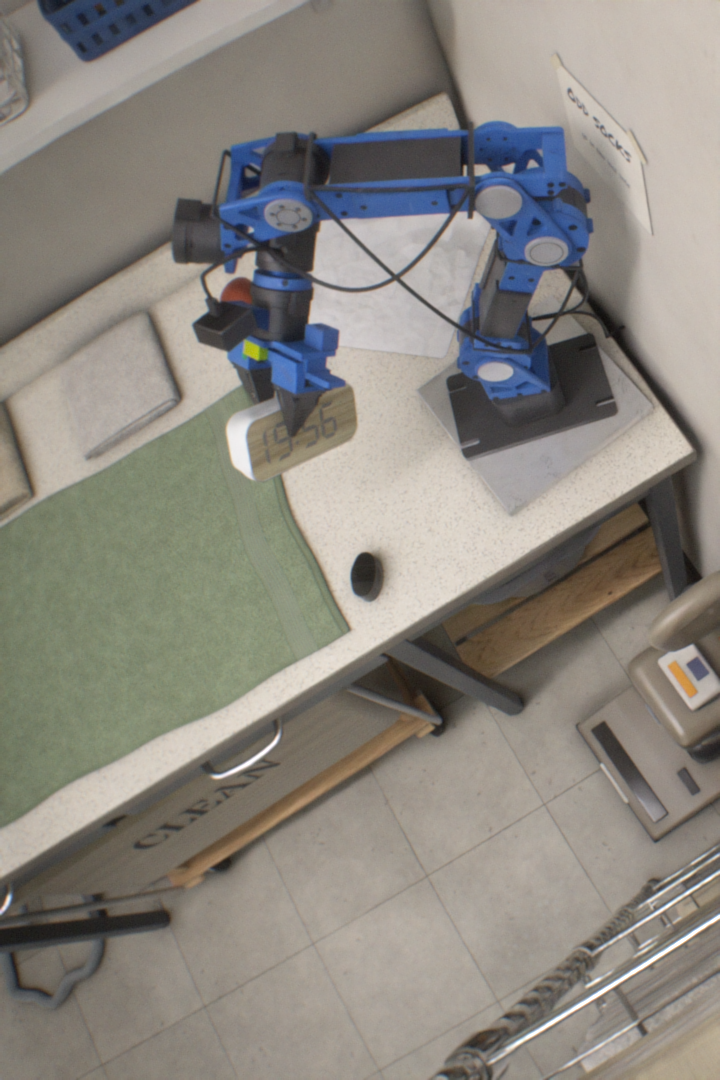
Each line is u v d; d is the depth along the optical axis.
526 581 1.462
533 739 1.829
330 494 1.103
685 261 0.788
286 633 1.023
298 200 0.679
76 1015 1.574
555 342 1.167
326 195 0.690
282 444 0.829
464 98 1.292
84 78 0.757
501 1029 0.486
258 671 1.003
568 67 0.768
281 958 1.638
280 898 1.691
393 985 1.618
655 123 0.661
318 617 1.030
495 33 0.923
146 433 1.151
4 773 0.950
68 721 0.979
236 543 1.074
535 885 1.703
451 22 1.084
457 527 1.079
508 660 1.656
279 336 0.781
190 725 0.981
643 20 0.570
